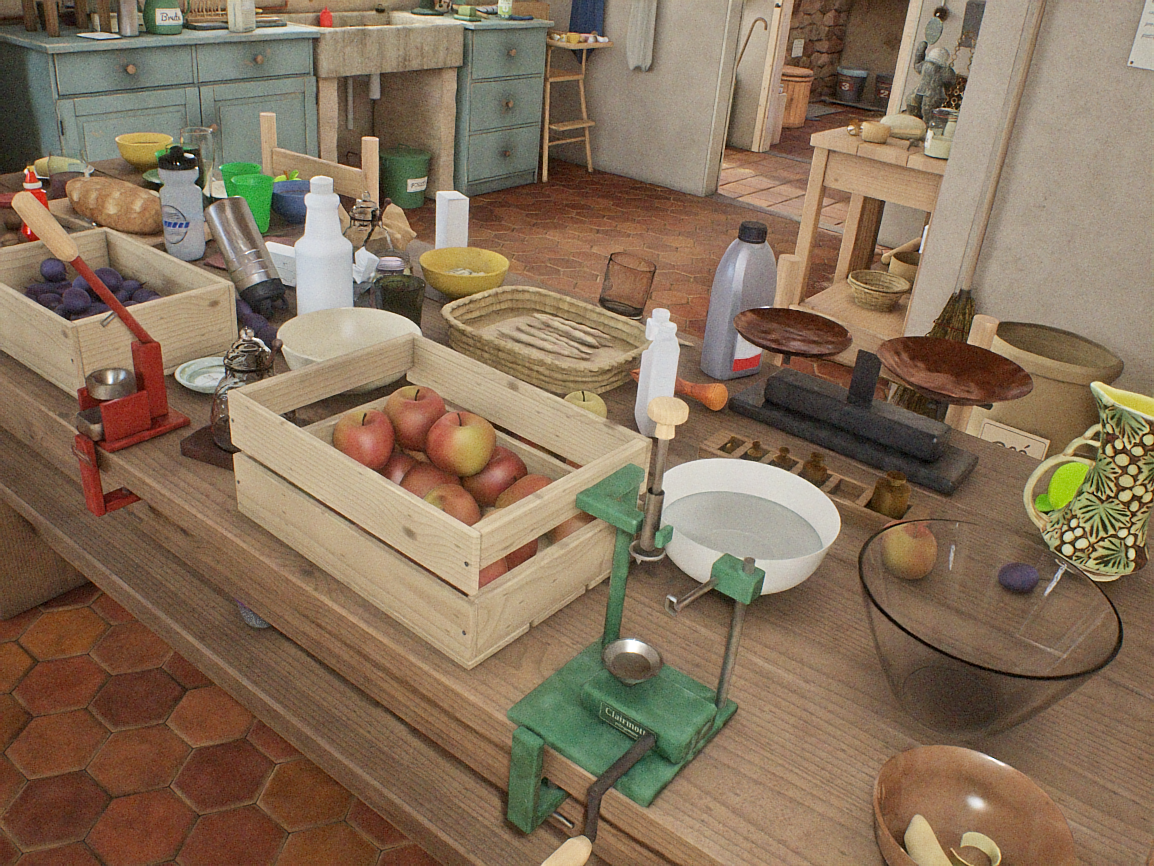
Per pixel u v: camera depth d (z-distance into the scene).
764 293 1.487
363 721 1.264
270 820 1.635
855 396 1.368
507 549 0.878
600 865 1.100
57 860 1.521
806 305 3.559
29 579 2.015
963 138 2.791
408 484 1.059
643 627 0.981
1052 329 2.749
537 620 0.966
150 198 1.834
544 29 5.196
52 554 2.039
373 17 4.886
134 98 3.543
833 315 3.506
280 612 1.160
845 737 0.867
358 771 1.194
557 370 1.428
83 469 1.205
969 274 2.857
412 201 4.923
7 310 1.347
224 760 1.737
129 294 1.503
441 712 1.016
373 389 1.392
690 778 0.811
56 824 1.581
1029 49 2.558
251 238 1.573
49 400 1.288
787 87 7.812
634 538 1.065
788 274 1.586
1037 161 2.689
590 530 0.991
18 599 2.010
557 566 0.958
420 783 1.182
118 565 1.501
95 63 3.398
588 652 0.922
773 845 0.757
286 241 1.928
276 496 1.031
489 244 4.521
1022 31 2.602
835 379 3.487
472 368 1.147
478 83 4.953
